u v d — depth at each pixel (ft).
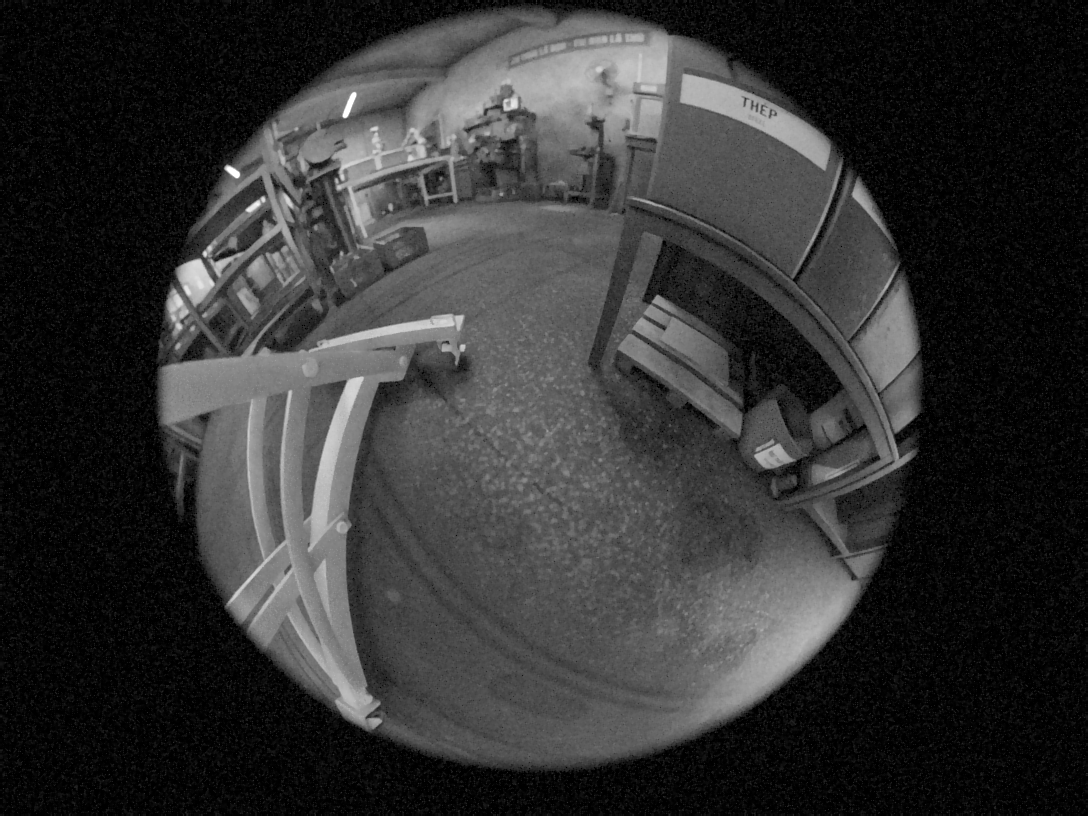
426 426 1.240
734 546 0.733
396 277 2.541
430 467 1.094
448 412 1.302
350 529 0.788
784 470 0.950
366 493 0.947
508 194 6.465
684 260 1.632
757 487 0.931
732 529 0.806
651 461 1.132
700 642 0.370
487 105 2.911
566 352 1.602
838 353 0.239
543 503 1.015
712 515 0.889
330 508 0.641
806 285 0.318
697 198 0.477
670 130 0.293
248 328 1.171
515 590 0.738
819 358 0.795
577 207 5.919
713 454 1.126
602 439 1.220
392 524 0.871
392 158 5.258
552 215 4.641
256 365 0.243
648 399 1.378
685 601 0.601
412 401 1.339
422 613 0.585
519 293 2.068
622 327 1.800
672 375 1.273
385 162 5.167
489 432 1.237
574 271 2.407
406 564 0.749
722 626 0.391
